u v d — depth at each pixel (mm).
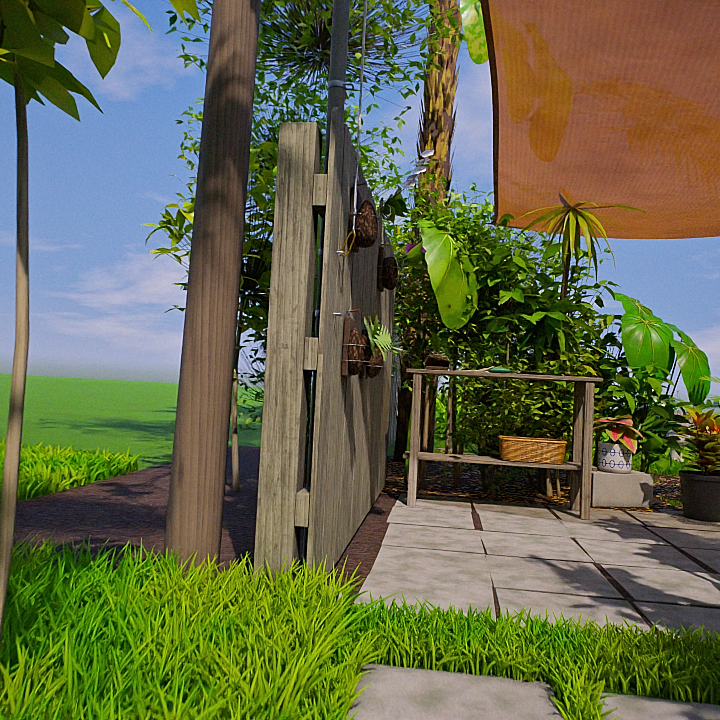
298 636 1340
